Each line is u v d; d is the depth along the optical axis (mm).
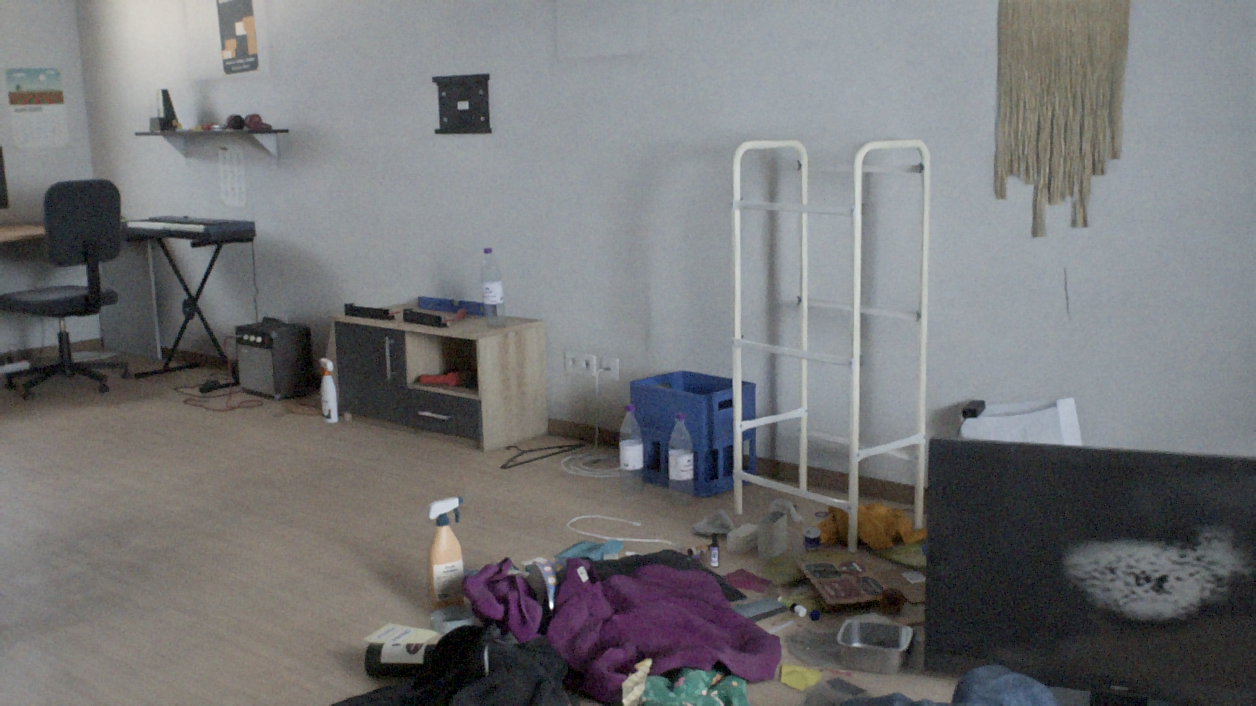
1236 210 3295
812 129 4076
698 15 4294
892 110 3883
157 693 2819
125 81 6756
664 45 4406
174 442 5060
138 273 6864
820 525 3753
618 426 4834
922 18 3773
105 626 3205
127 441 5094
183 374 6447
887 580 3366
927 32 3769
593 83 4643
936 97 3783
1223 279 3342
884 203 3951
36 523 4059
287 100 5859
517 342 4872
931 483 2660
